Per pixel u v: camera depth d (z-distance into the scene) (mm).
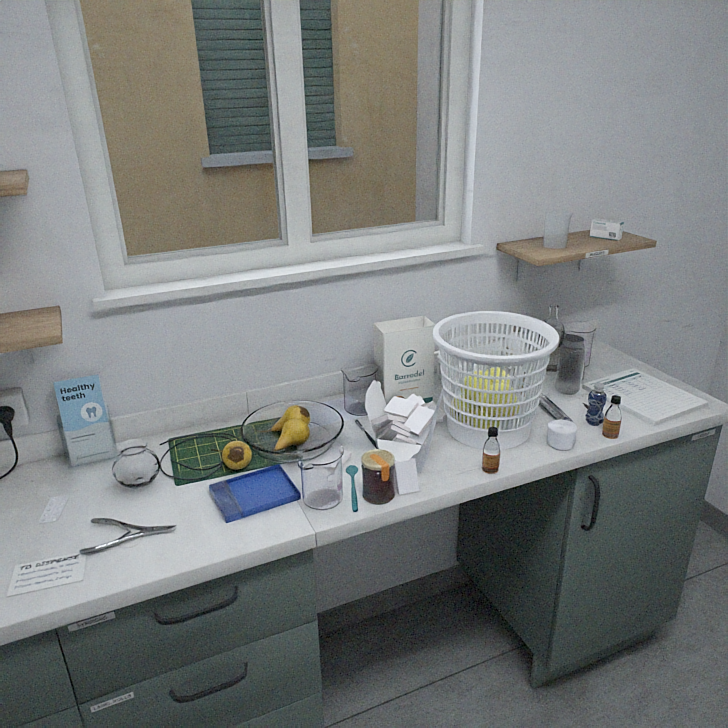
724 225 2285
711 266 2340
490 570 2152
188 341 1657
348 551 2162
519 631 2054
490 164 1815
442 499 1452
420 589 2370
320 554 2117
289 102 1586
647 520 1840
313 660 1511
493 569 2132
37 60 1308
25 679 1218
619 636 2019
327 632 2260
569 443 1590
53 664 1230
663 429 1681
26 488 1501
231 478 1488
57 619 1173
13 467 1541
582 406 1797
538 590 1906
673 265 2261
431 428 1464
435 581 2386
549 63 1769
